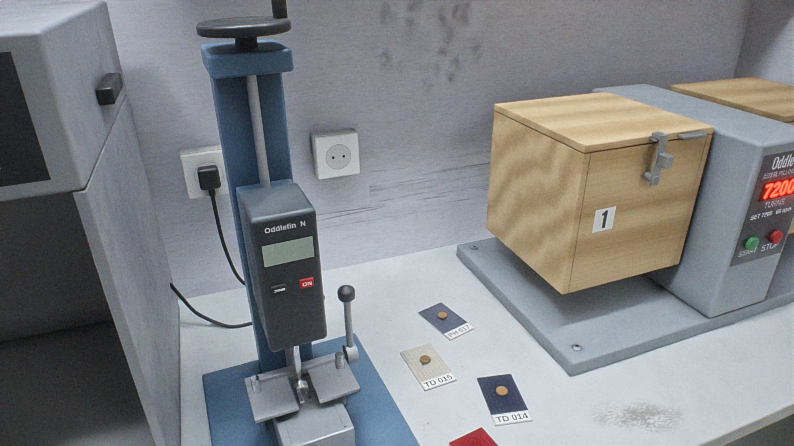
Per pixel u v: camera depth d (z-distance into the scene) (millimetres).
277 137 643
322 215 1084
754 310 957
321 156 988
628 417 761
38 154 436
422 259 1178
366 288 1078
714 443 729
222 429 718
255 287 639
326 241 1114
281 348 621
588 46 1135
